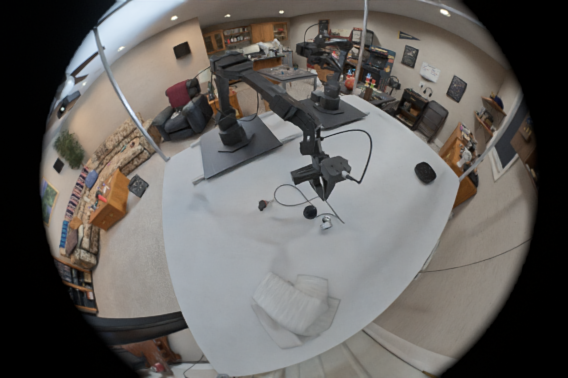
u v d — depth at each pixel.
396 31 1.306
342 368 0.232
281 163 0.593
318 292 0.302
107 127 1.438
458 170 0.675
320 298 0.284
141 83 1.560
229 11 1.546
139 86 1.569
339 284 0.323
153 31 0.796
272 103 0.270
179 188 0.542
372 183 0.516
